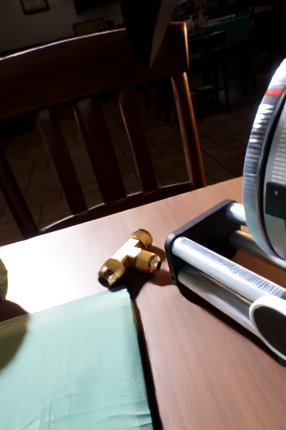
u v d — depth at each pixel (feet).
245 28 10.815
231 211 0.716
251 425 0.471
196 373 0.552
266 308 0.405
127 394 0.521
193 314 0.659
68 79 1.823
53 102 1.837
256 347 0.570
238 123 9.377
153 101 14.614
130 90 1.925
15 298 0.824
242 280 0.526
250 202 0.356
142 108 13.874
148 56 0.393
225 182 1.123
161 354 0.597
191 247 0.624
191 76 18.074
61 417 0.509
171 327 0.643
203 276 0.658
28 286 0.854
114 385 0.537
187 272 0.678
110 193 2.100
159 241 0.901
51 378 0.568
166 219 0.994
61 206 7.080
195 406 0.508
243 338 0.590
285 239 0.348
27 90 1.775
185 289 0.722
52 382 0.561
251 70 11.964
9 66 1.726
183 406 0.512
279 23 7.436
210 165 7.282
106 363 0.573
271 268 0.725
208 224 0.705
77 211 2.071
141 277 0.787
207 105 11.909
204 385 0.532
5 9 15.982
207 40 9.421
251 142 0.336
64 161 1.940
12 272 0.926
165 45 1.842
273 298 0.402
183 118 1.996
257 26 18.754
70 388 0.545
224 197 1.036
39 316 0.711
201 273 0.669
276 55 17.718
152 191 2.154
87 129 1.938
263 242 0.386
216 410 0.497
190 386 0.536
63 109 17.759
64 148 1.921
